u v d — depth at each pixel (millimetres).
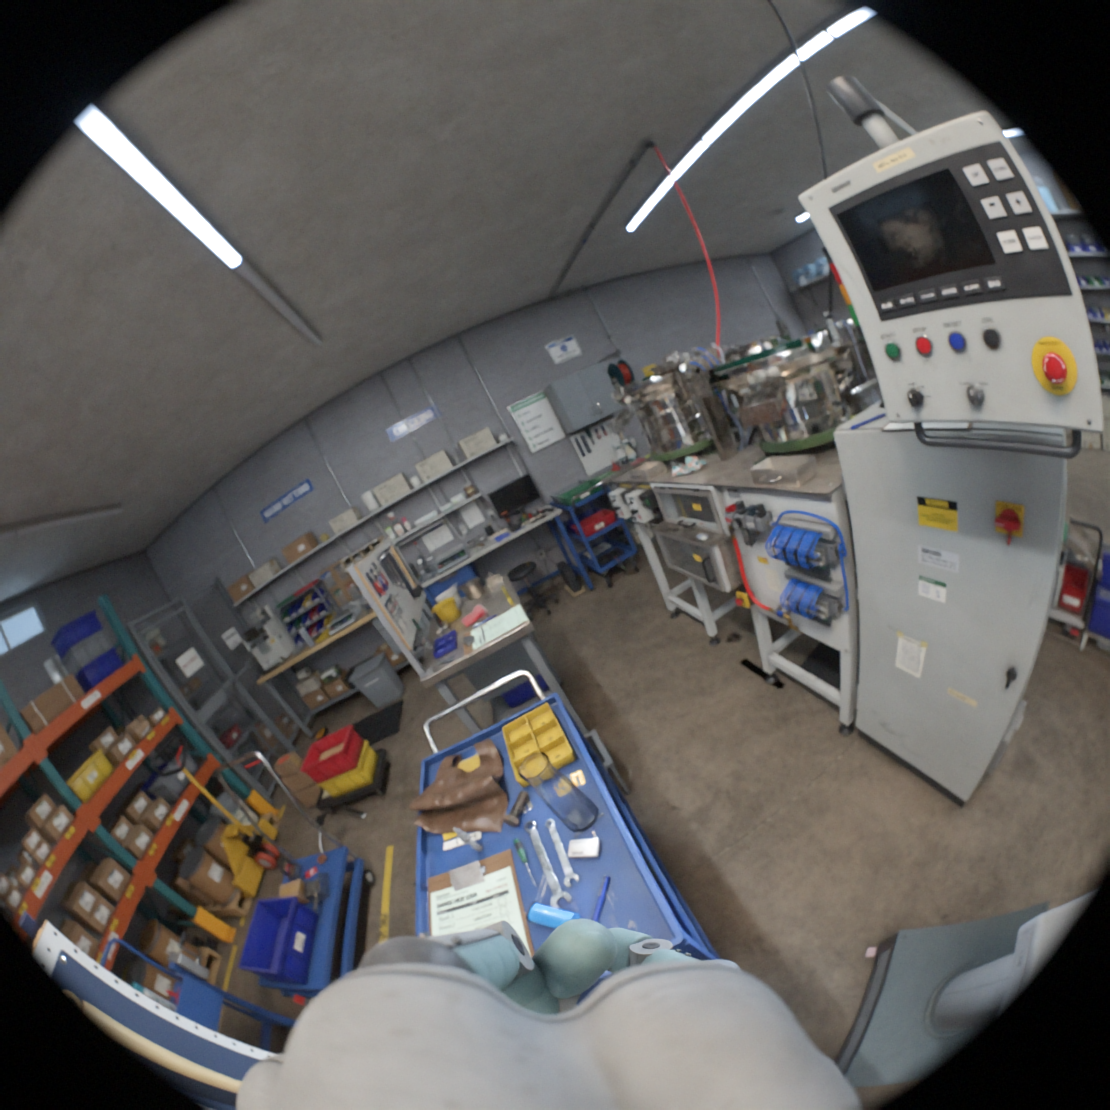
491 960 56
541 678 2235
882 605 809
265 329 1594
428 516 3629
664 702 1956
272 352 1873
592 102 839
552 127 991
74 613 1717
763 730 1453
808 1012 335
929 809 662
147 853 975
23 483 662
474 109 754
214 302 1086
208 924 990
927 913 368
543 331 3646
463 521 3930
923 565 625
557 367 3773
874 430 626
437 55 404
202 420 1963
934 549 578
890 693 861
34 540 997
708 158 1426
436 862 700
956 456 439
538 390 3790
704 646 2205
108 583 2303
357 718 3441
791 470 952
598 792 738
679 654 2261
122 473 1591
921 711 731
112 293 533
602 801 710
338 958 993
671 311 3877
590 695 2320
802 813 1005
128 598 2555
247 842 1632
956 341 243
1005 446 247
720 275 3882
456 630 1888
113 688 1416
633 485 2123
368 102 525
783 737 1358
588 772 805
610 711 2100
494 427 3782
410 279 2015
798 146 1165
